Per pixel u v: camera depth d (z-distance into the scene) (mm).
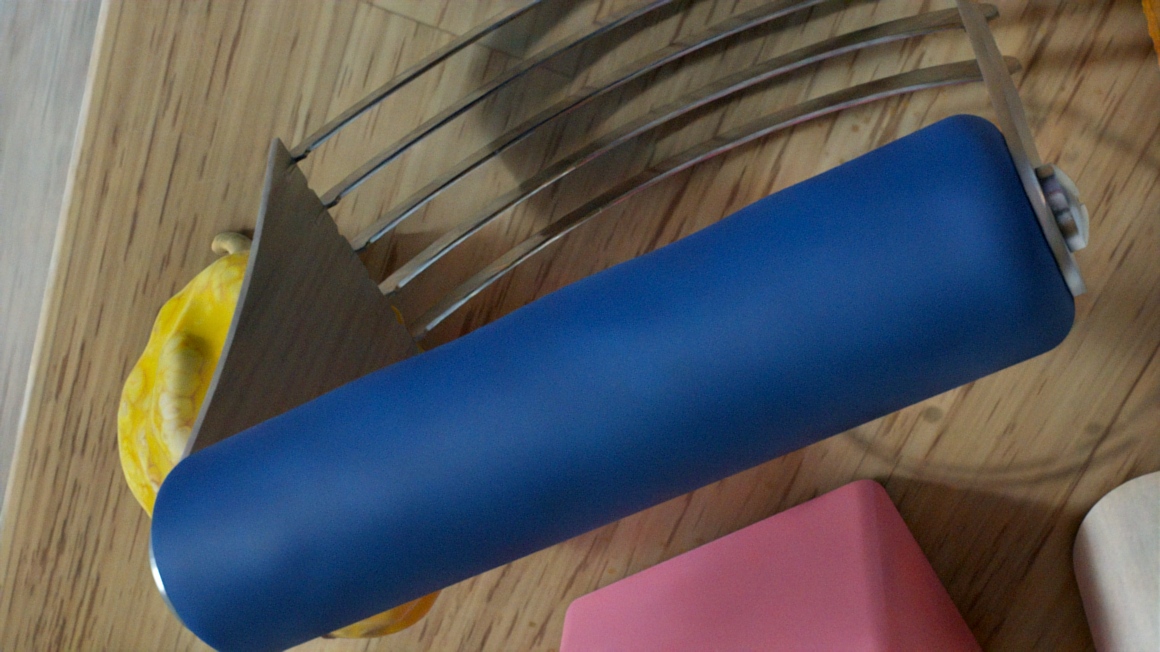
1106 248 306
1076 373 320
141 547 363
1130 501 323
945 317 167
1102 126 295
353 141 310
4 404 1460
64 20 1273
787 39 292
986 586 347
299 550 190
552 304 186
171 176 317
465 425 183
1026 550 342
